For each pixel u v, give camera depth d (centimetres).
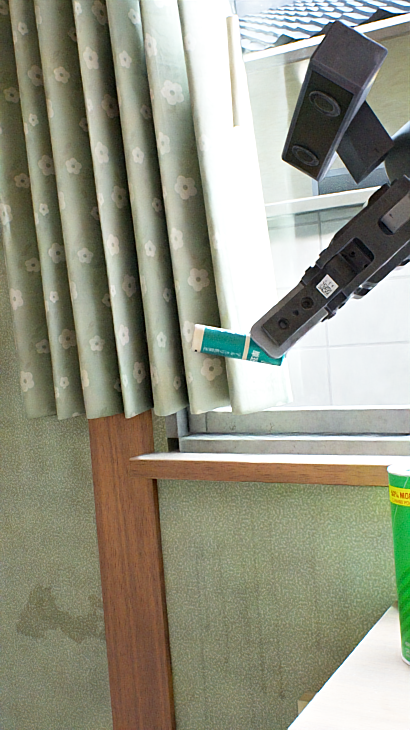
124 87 92.5
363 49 37.7
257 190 94.2
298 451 95.7
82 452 112.3
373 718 63.6
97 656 113.9
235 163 91.5
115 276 96.6
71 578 115.1
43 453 115.8
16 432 118.0
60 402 101.5
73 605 115.3
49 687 118.9
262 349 41.2
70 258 97.8
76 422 112.3
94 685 114.6
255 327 40.9
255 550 100.1
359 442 91.9
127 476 107.3
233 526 101.3
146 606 107.5
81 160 98.7
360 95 38.1
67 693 117.3
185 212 94.8
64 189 97.1
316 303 40.4
